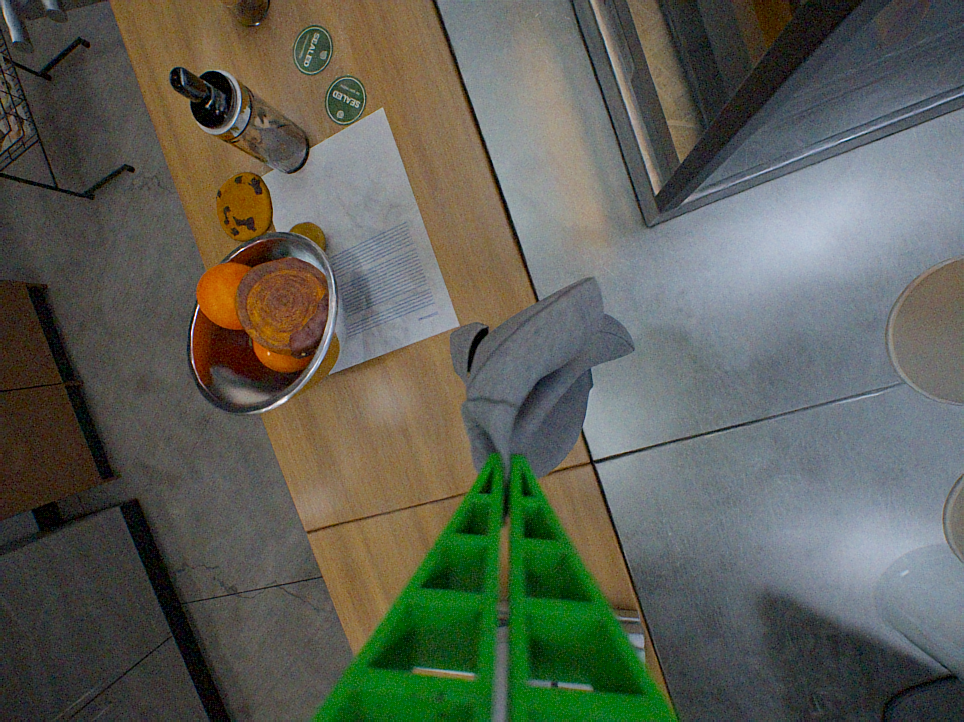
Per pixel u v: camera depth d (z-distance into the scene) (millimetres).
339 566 571
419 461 517
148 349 1689
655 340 430
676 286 417
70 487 1626
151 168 1560
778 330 400
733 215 396
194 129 530
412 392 506
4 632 1253
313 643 1692
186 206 550
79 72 1584
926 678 409
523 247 449
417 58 449
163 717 1576
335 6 463
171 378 1679
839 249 379
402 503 532
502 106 434
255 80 500
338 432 540
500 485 94
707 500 439
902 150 356
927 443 382
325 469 553
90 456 1727
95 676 1426
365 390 522
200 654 1862
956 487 210
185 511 1765
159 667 1622
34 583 1357
